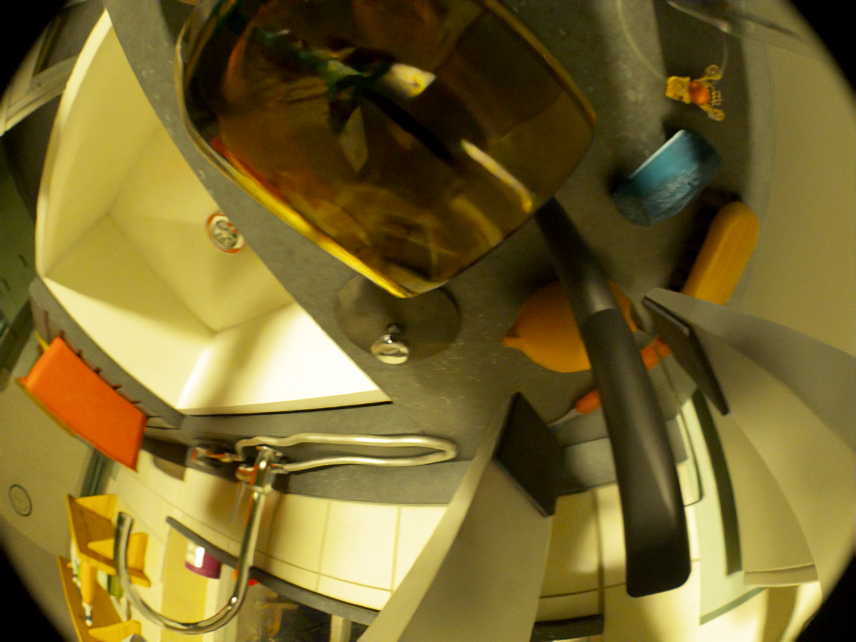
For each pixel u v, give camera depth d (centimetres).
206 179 11.4
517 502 5.6
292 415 40.0
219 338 63.1
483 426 29.4
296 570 34.3
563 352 12.4
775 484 10.2
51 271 23.7
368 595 29.3
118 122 16.8
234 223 13.4
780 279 11.1
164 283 53.6
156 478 63.2
